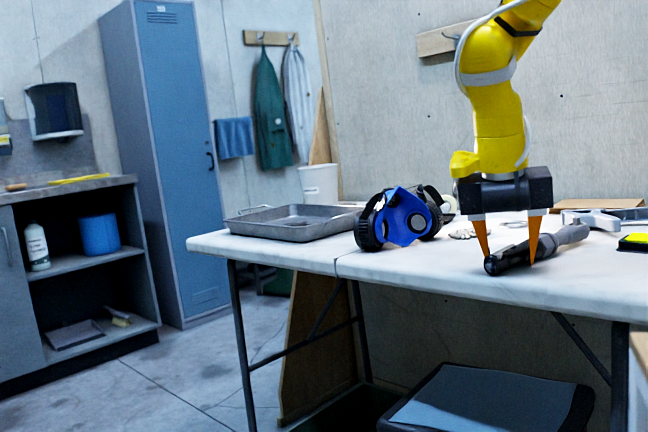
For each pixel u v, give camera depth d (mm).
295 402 1818
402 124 1648
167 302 2930
